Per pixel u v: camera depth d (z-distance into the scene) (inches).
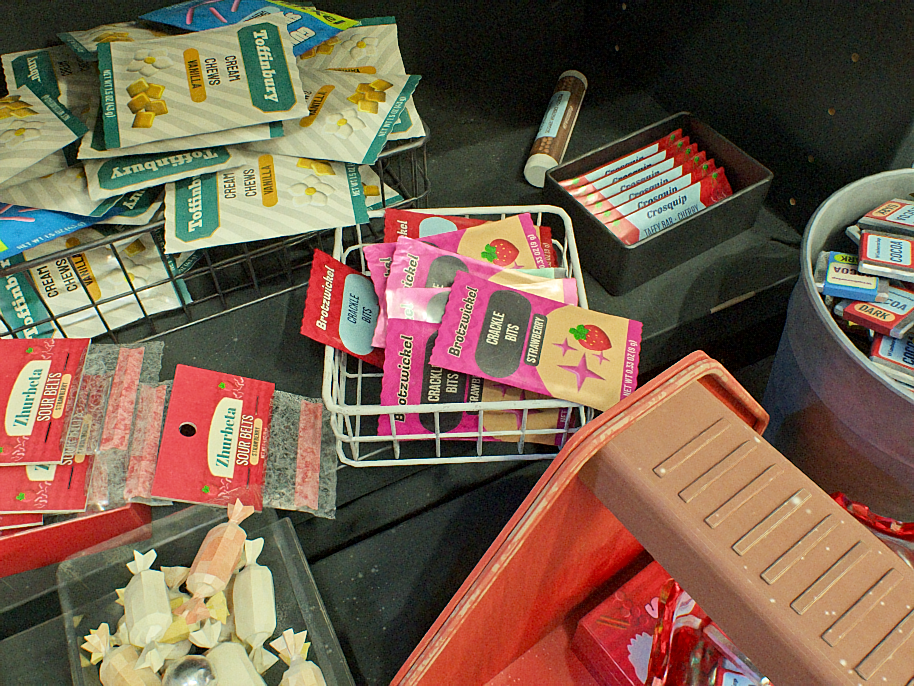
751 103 20.97
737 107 21.51
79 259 18.07
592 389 14.97
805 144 19.78
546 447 26.82
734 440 10.30
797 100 19.51
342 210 16.28
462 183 22.27
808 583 9.09
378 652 16.87
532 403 14.96
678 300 19.47
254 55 17.00
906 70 16.55
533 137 23.58
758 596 9.03
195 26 17.90
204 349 18.57
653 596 15.72
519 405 14.96
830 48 18.08
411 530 18.62
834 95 18.44
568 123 22.72
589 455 10.20
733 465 10.02
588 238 19.31
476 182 22.30
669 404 10.66
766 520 9.54
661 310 19.27
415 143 18.08
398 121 18.35
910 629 8.71
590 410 16.11
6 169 15.77
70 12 19.31
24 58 19.17
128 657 11.87
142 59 16.69
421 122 18.57
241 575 13.22
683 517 9.64
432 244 17.18
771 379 17.94
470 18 24.68
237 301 19.51
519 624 14.75
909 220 15.77
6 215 15.96
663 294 19.60
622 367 15.49
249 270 20.18
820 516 9.62
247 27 17.44
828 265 15.29
